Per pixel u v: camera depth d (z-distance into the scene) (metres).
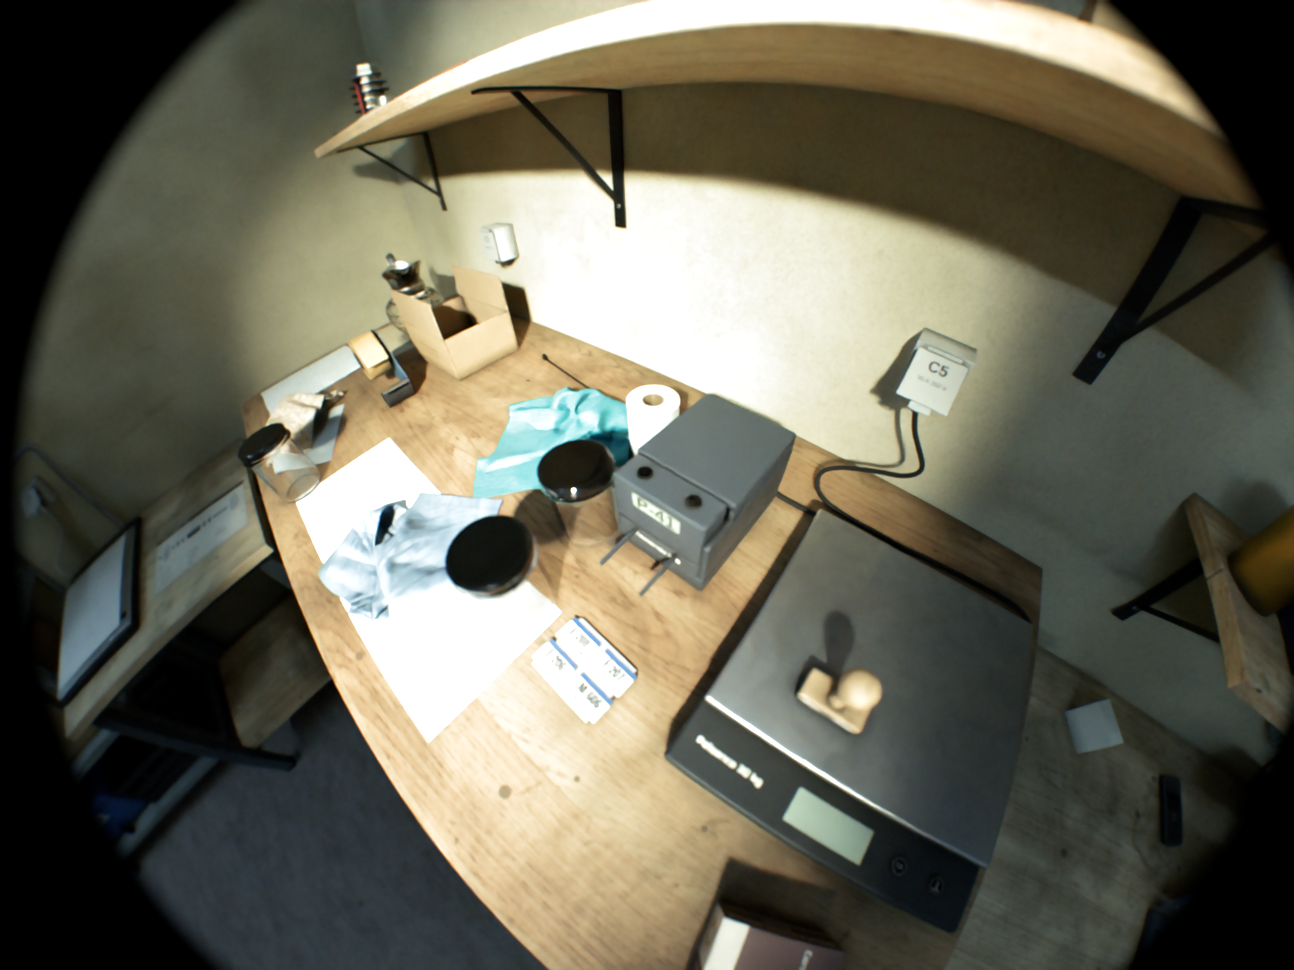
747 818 0.255
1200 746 0.327
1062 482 0.364
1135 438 0.279
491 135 0.561
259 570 1.019
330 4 0.410
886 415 0.481
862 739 0.277
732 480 0.364
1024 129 0.202
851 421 0.524
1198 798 0.276
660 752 0.311
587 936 0.211
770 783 0.267
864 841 0.233
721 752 0.283
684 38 0.165
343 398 0.671
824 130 0.309
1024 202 0.242
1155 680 0.368
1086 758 0.375
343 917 0.616
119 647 0.399
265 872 0.631
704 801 0.284
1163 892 0.207
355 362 0.763
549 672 0.351
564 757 0.305
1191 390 0.214
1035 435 0.360
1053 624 0.469
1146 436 0.269
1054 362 0.305
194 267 0.544
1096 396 0.291
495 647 0.368
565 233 0.629
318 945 0.540
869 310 0.410
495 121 0.533
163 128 0.315
